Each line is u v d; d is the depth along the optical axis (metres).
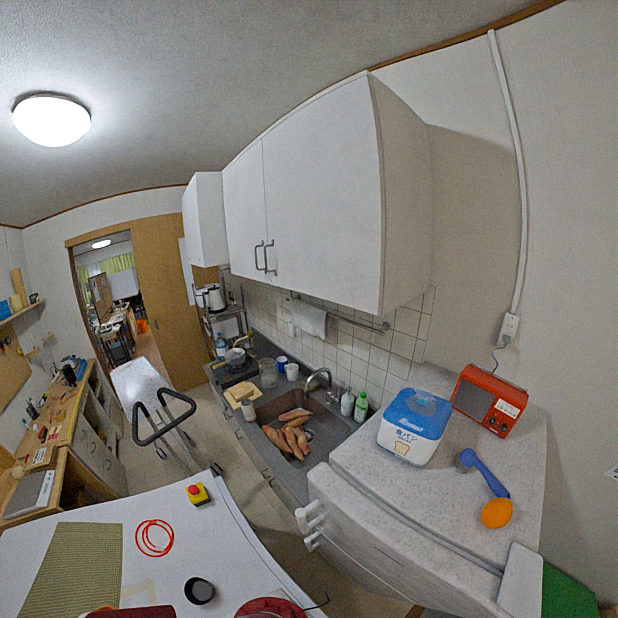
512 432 0.294
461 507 0.198
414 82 0.338
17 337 0.607
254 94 0.597
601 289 0.150
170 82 0.350
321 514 0.361
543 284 0.306
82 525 0.219
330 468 0.343
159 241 1.745
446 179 0.446
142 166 1.025
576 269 0.207
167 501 0.484
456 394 0.412
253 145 0.604
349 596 0.442
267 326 1.659
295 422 1.104
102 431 1.318
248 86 0.527
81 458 0.622
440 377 0.549
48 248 0.942
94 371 1.504
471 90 0.228
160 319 1.953
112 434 1.378
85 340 1.446
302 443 0.980
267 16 0.166
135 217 1.543
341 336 1.010
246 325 1.944
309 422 1.177
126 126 0.495
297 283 0.626
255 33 0.225
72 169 0.536
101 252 4.611
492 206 0.370
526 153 0.216
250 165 0.655
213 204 0.917
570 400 0.236
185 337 2.186
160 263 1.814
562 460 0.217
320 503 0.327
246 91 0.562
